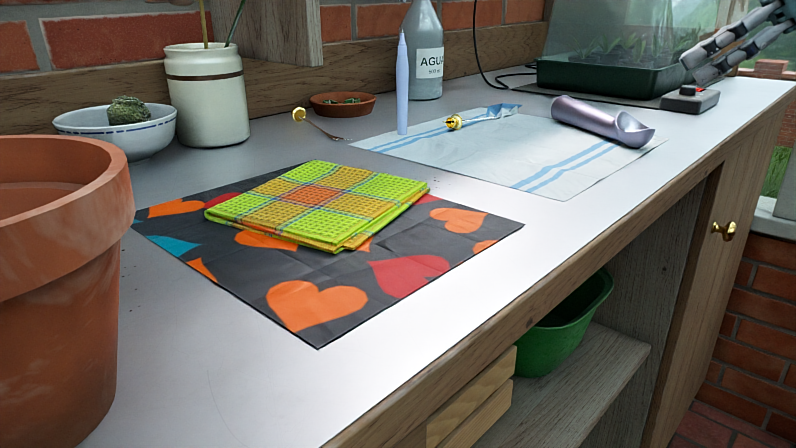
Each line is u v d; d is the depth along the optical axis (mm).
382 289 360
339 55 922
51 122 629
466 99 965
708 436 1402
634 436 1053
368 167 607
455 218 470
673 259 893
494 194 526
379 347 305
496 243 427
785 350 1314
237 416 256
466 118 820
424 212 482
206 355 299
